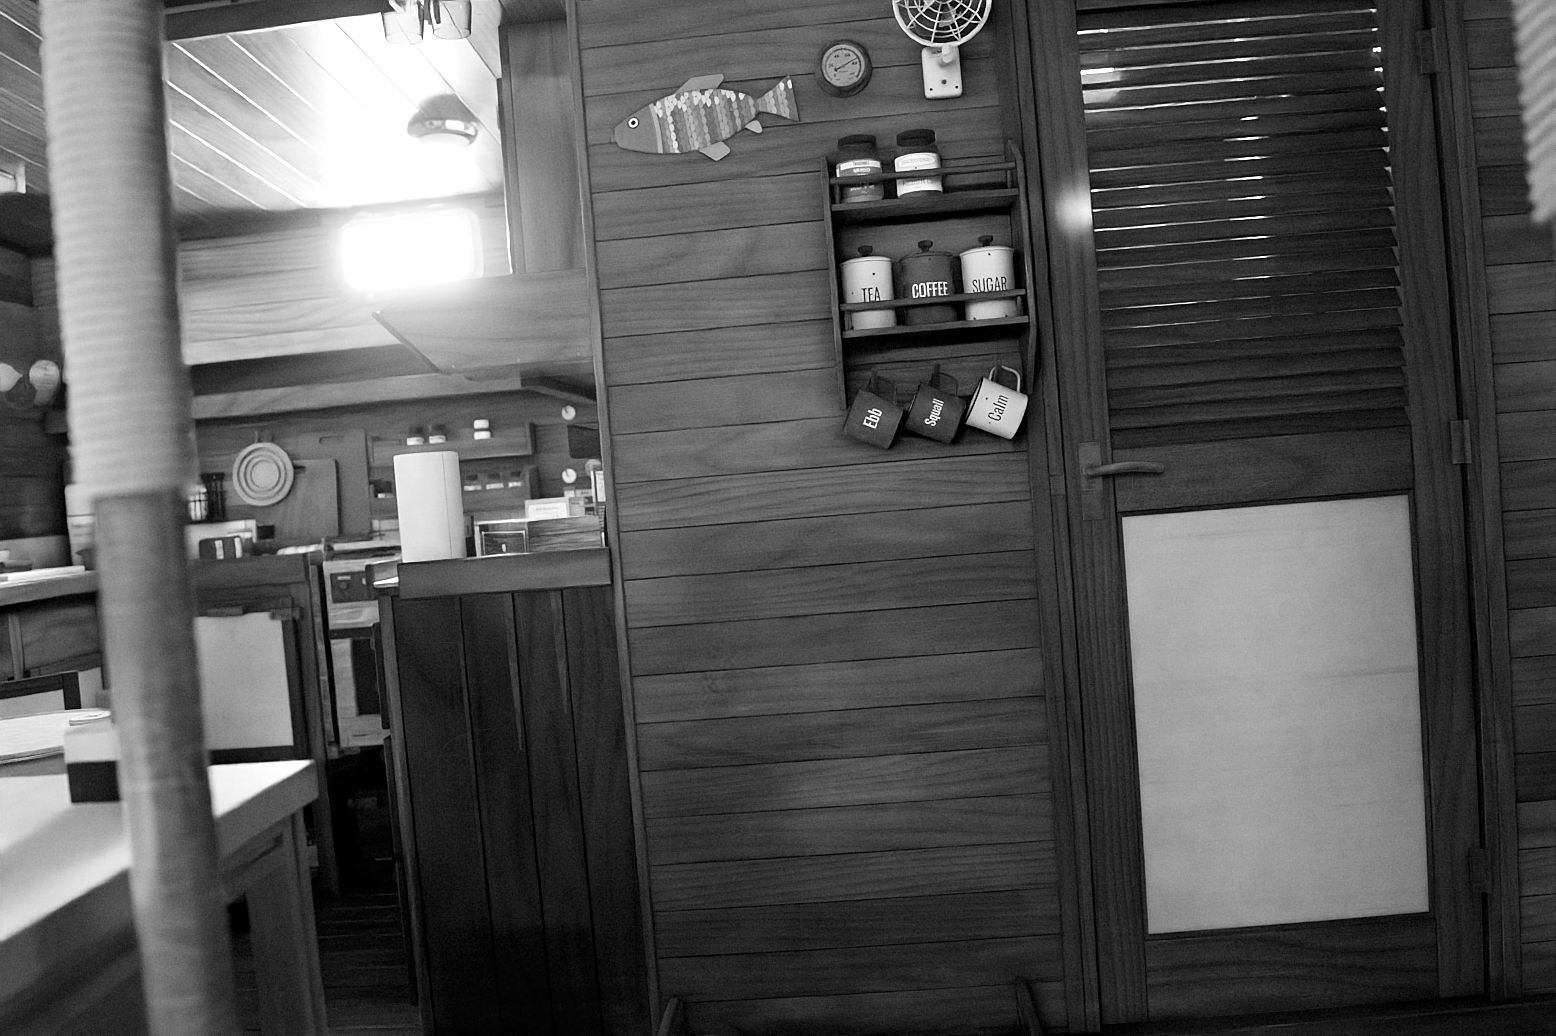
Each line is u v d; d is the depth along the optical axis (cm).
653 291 225.5
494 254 370.8
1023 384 220.7
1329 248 218.7
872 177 210.1
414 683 230.8
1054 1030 225.9
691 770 228.1
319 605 338.6
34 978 62.6
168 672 54.2
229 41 250.7
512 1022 231.9
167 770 54.1
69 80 52.4
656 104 223.2
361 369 390.6
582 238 255.8
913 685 225.2
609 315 226.1
